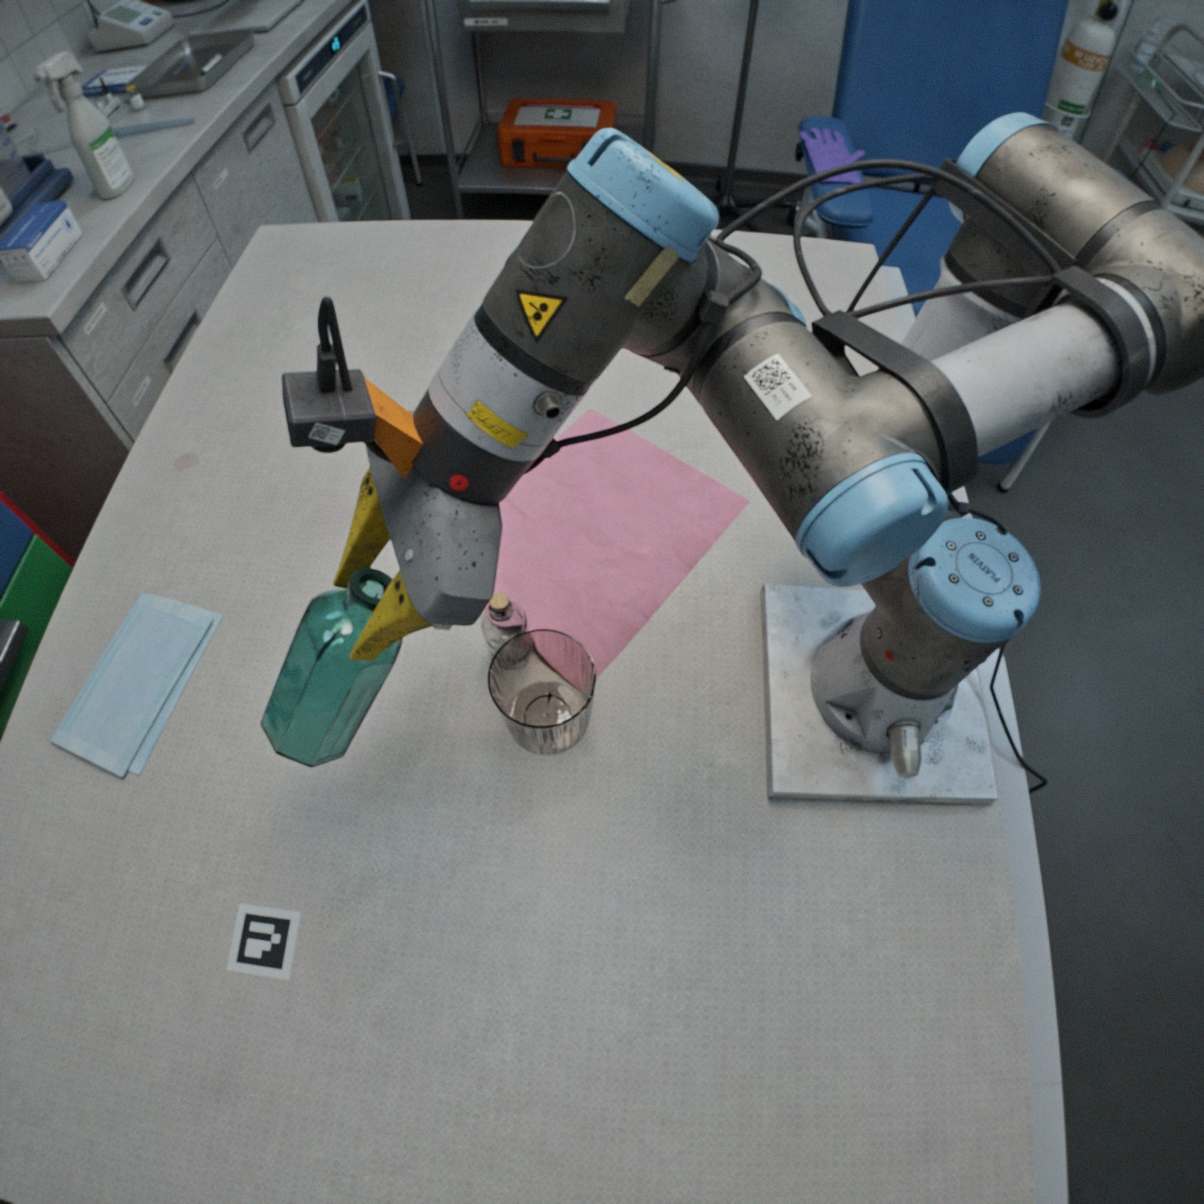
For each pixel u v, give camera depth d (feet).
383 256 3.203
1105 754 4.648
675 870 1.852
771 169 8.054
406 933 1.773
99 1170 1.439
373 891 1.826
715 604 2.252
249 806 1.938
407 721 2.068
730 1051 1.621
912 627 1.549
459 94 7.618
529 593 2.276
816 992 1.685
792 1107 1.548
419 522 1.101
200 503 2.481
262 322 2.985
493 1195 1.459
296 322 2.975
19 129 3.781
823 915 1.782
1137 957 3.940
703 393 1.062
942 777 1.903
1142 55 5.643
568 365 0.959
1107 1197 3.238
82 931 1.745
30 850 1.852
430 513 1.081
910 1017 1.642
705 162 8.096
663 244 0.850
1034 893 1.790
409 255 3.200
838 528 0.878
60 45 4.213
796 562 2.328
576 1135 1.529
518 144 6.771
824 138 4.407
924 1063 1.583
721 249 1.023
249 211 4.288
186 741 2.033
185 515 2.455
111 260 3.013
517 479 1.129
